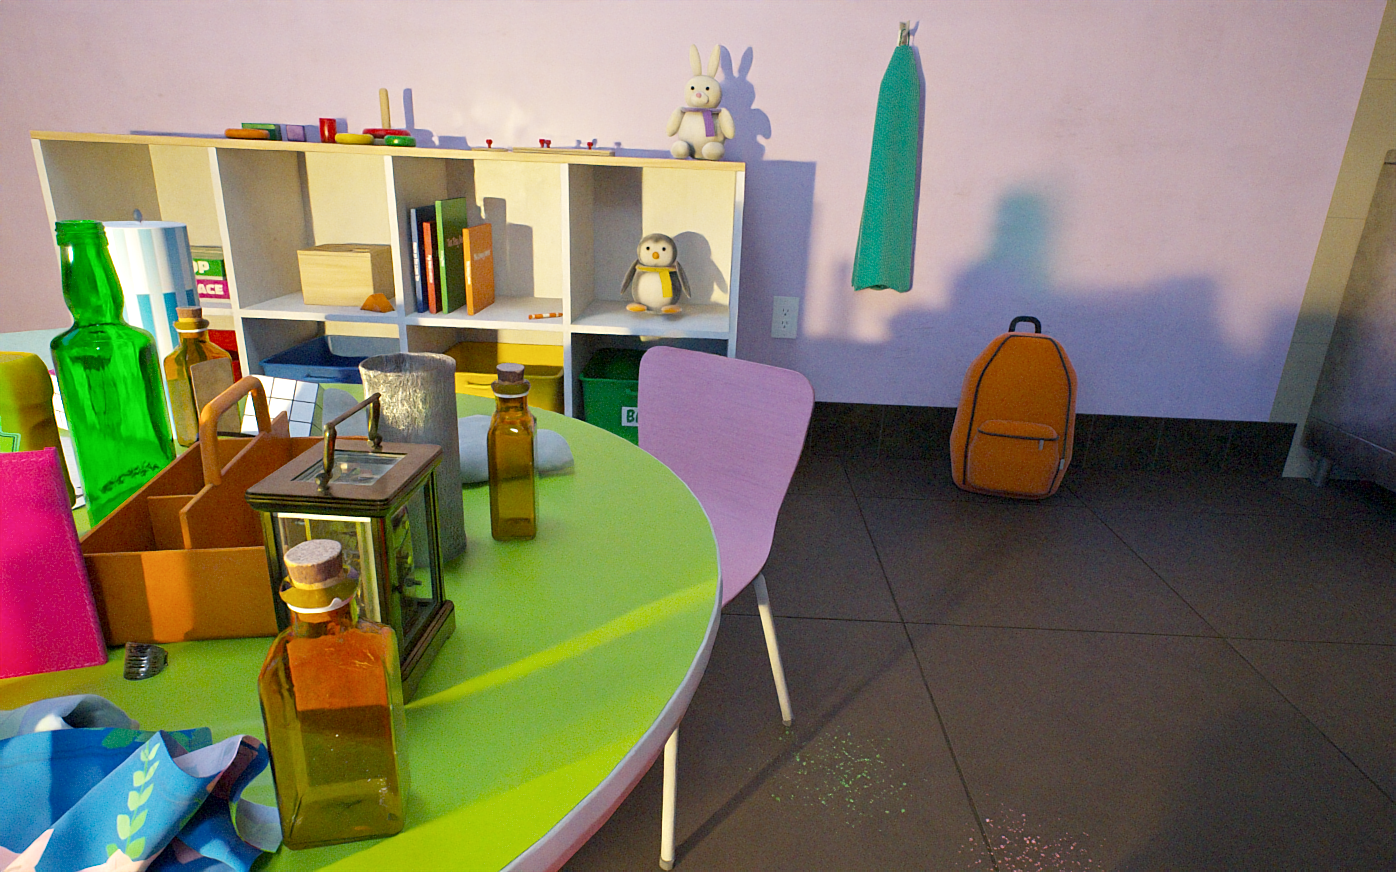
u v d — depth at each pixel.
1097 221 2.131
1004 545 1.844
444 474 0.570
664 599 0.552
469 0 1.994
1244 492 2.221
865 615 1.533
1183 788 1.131
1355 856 1.028
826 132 2.075
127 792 0.323
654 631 0.515
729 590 0.983
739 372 1.121
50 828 0.319
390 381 0.533
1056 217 2.130
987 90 2.034
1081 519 2.001
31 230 2.203
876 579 1.668
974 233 2.148
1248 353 2.237
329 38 2.030
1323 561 1.832
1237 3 1.958
